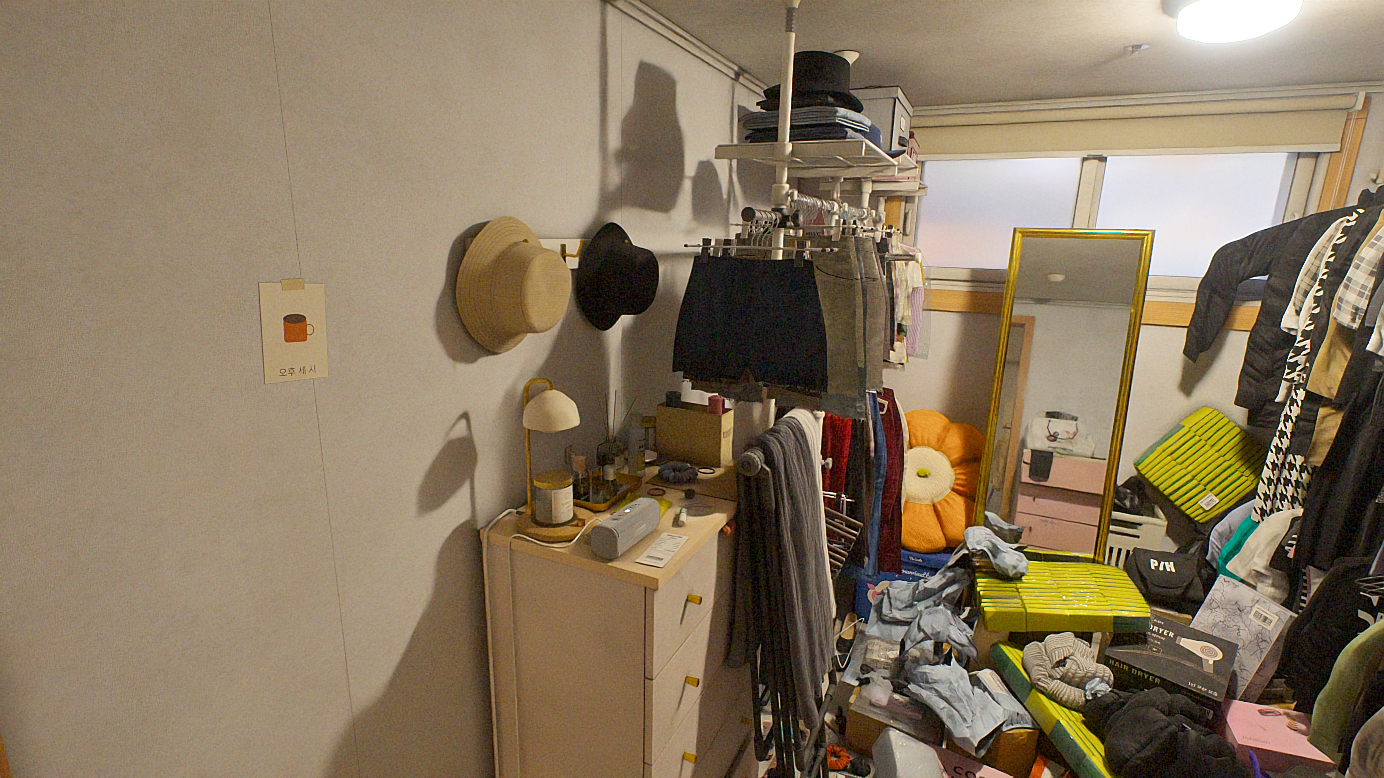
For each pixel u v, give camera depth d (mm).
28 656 746
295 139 948
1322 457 2005
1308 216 2287
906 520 2807
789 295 1512
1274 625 2054
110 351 780
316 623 1078
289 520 1013
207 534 906
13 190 687
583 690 1339
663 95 1896
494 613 1407
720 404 1756
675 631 1325
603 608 1269
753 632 1597
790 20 1570
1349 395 1831
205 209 854
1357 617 1817
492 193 1321
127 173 774
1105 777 1733
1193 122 2473
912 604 2493
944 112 2843
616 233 1671
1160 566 2424
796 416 1779
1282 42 1865
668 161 1972
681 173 2059
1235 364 2596
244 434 935
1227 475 2588
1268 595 2221
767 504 1501
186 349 854
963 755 2033
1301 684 1910
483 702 1496
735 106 2378
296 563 1033
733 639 1620
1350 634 1832
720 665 1621
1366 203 2142
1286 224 2312
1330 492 1910
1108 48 1964
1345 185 2342
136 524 827
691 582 1371
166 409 842
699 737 1539
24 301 706
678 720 1402
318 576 1071
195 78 825
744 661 1644
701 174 2191
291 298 971
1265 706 2034
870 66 2236
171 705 891
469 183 1262
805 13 1730
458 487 1338
